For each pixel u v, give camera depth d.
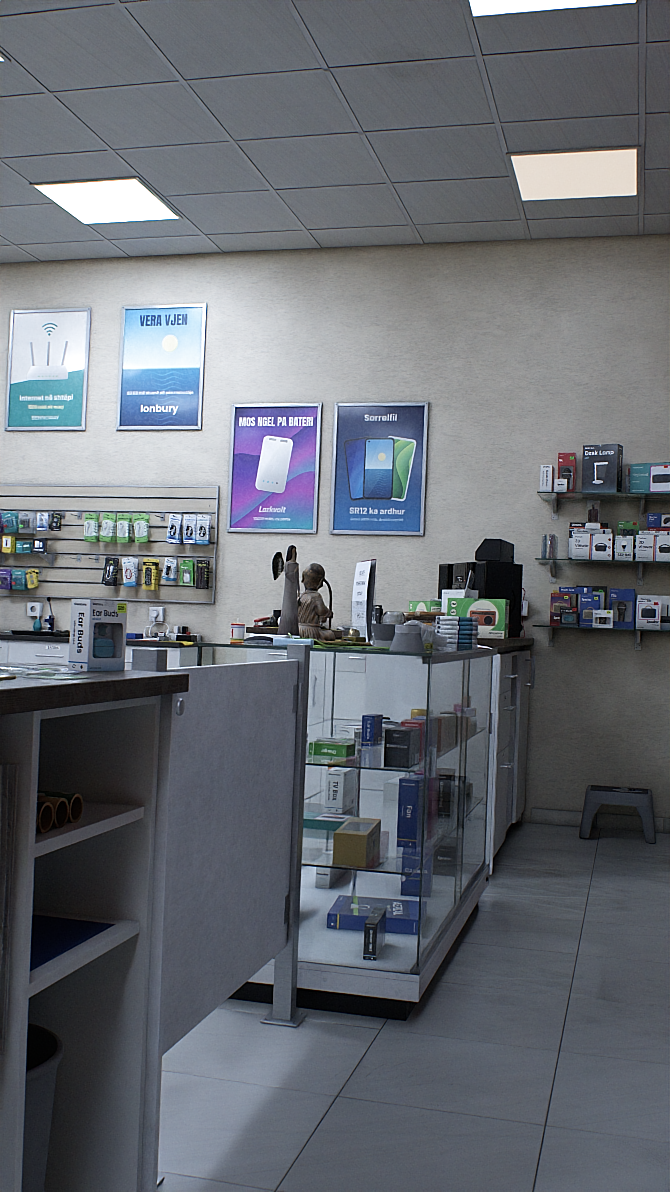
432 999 3.230
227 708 2.498
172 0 4.039
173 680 1.784
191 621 6.810
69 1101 1.835
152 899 1.831
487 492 6.404
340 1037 2.906
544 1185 2.158
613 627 6.112
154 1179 1.819
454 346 6.480
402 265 6.571
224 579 6.769
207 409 6.834
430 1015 3.096
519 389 6.381
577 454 6.290
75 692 1.471
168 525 6.847
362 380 6.605
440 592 6.063
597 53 4.297
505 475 6.383
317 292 6.691
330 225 6.309
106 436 6.990
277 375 6.733
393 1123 2.408
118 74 4.621
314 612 3.727
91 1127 1.824
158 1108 1.827
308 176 5.623
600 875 4.978
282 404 6.704
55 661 6.470
